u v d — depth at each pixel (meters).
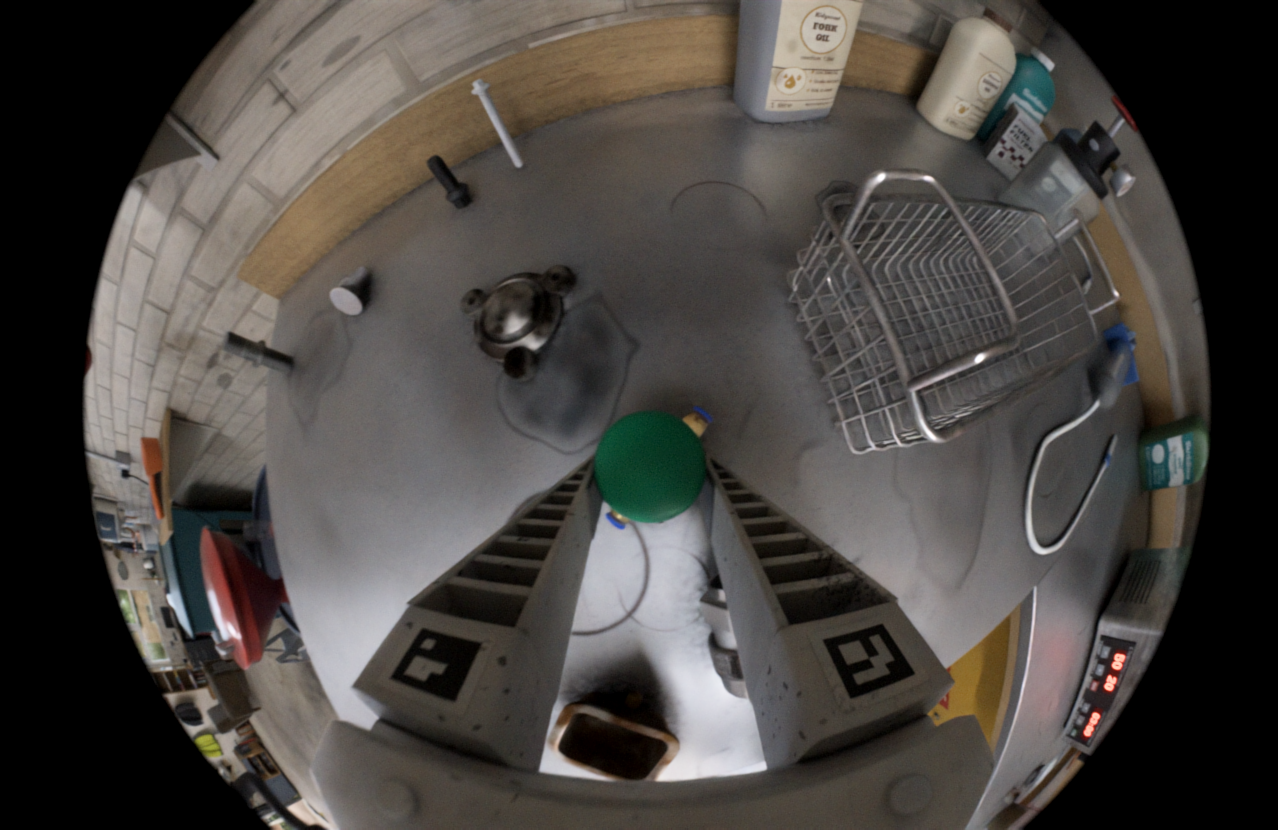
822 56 0.163
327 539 0.207
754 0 0.125
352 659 0.183
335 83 0.121
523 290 0.207
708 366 0.205
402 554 0.199
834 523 0.180
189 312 0.167
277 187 0.170
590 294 0.222
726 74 0.252
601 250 0.229
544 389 0.212
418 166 0.252
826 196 0.224
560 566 0.072
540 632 0.053
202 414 0.338
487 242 0.242
